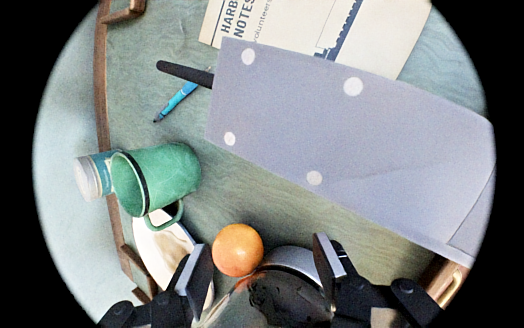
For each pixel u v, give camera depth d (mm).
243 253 212
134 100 328
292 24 171
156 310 72
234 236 220
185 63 250
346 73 61
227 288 323
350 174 68
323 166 72
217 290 340
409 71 141
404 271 177
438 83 133
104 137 425
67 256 443
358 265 199
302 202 215
